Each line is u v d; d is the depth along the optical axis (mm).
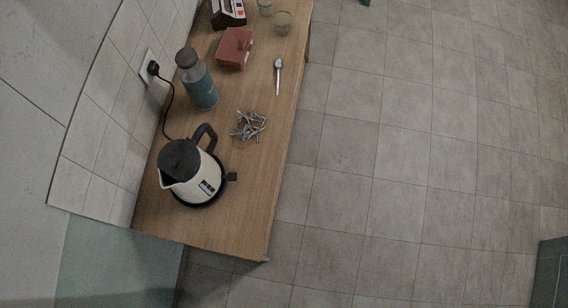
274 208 1759
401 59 2071
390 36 2122
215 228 1074
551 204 1767
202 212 1090
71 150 721
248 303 1682
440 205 1802
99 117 819
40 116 602
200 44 1273
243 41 1203
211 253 1762
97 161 841
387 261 1726
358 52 2089
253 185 1112
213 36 1282
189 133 1169
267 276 1722
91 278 865
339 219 1800
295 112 1980
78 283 798
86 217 826
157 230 1074
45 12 544
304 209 1820
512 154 1873
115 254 1004
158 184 1119
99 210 878
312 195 1841
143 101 1045
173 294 1613
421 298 1657
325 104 1990
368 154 1898
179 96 1211
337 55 2084
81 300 812
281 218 1809
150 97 1088
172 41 1160
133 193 1076
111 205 942
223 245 1058
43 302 641
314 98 2002
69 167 721
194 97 1094
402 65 2058
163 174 969
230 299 1689
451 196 1814
